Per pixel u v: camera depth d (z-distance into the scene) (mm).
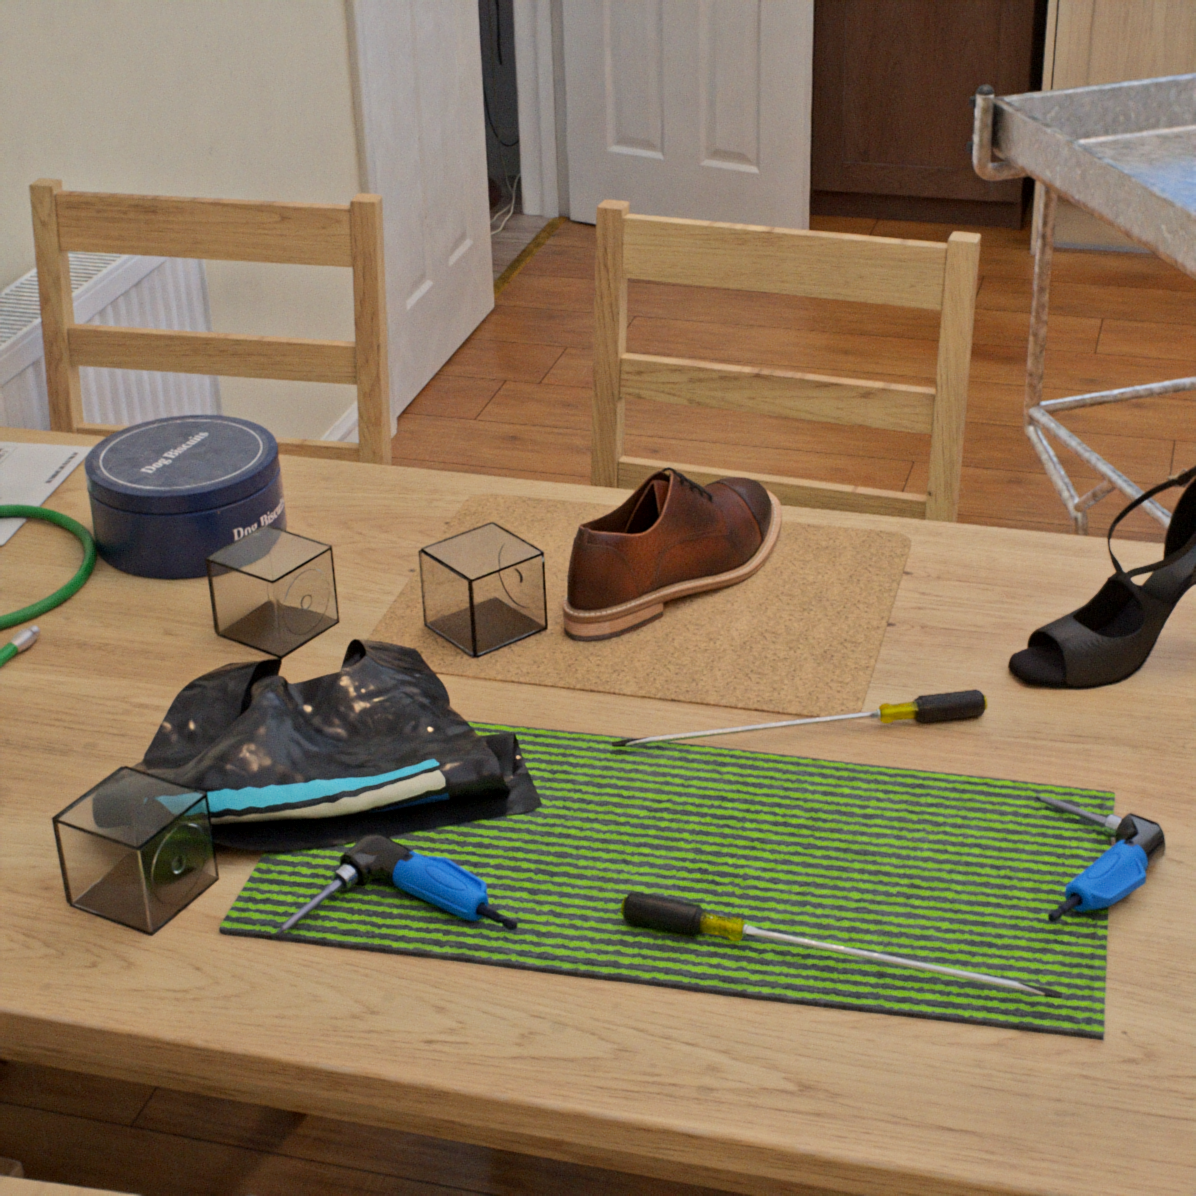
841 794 1640
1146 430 3980
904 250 2246
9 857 1604
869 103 4885
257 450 2015
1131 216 2839
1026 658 1787
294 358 2468
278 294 3514
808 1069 1378
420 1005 1443
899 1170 1301
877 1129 1329
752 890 1538
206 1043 1416
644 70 4790
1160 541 3597
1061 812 1612
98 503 1975
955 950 1473
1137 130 3255
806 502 2383
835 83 4876
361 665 1741
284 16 3418
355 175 3771
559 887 1547
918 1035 1404
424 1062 1393
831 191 5034
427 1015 1434
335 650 1859
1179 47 4508
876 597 1911
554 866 1569
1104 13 4517
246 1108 2452
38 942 1513
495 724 1740
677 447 3968
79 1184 2354
